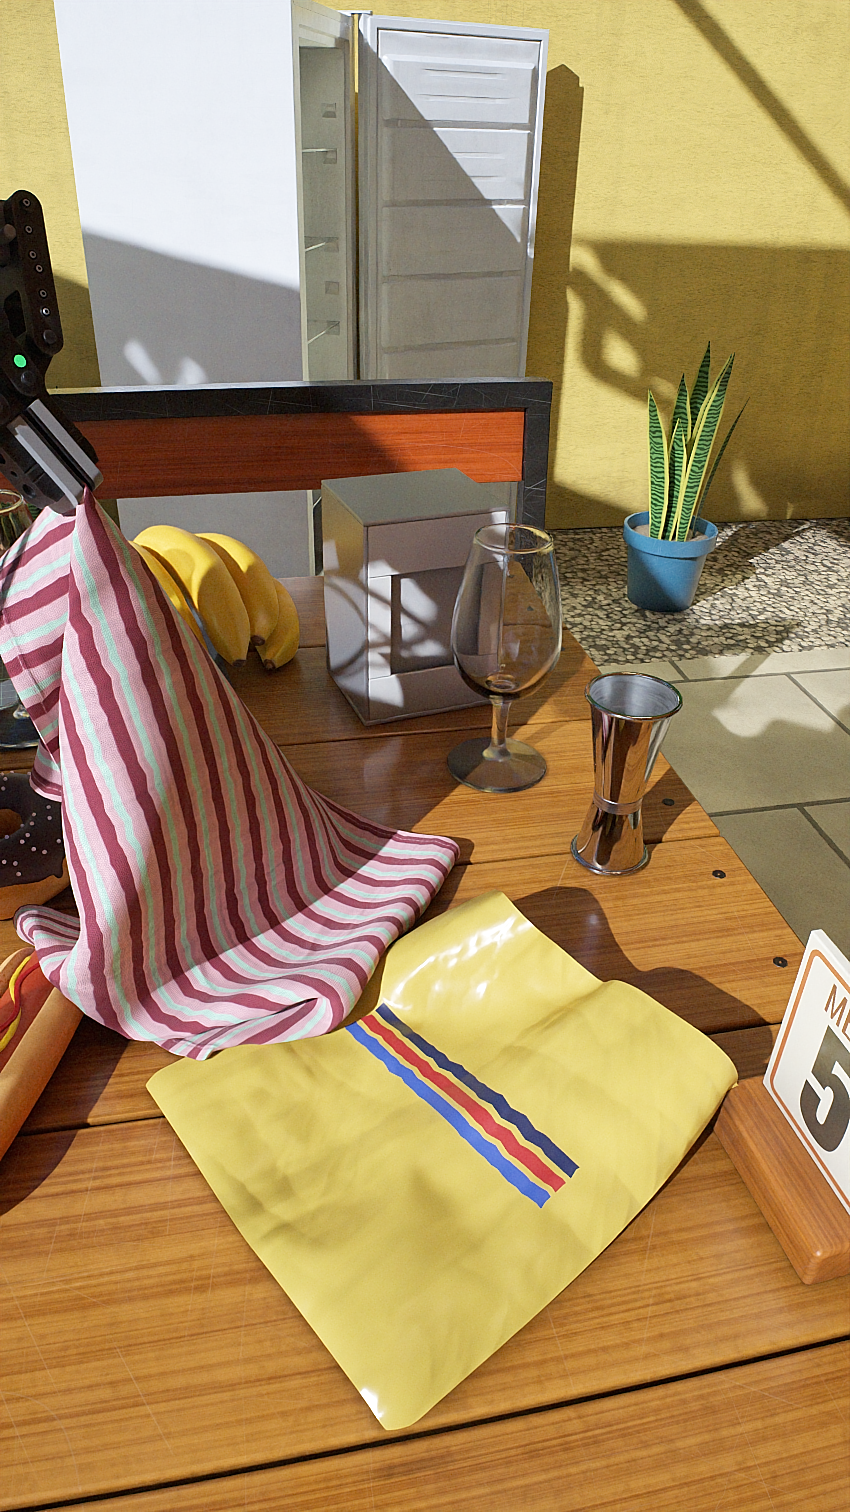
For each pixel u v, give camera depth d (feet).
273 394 3.984
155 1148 1.327
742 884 1.825
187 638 1.408
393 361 8.234
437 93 7.335
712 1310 1.158
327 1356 1.105
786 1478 1.006
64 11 5.897
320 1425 1.043
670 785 2.091
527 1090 1.330
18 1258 1.188
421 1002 1.525
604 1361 1.107
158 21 5.850
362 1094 1.395
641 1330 1.137
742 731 6.929
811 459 10.378
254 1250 1.201
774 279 9.286
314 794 1.871
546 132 8.237
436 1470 1.009
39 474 1.204
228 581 2.339
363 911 1.714
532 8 7.727
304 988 1.464
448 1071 1.400
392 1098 1.371
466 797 2.036
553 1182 1.230
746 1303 1.166
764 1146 1.267
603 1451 1.027
